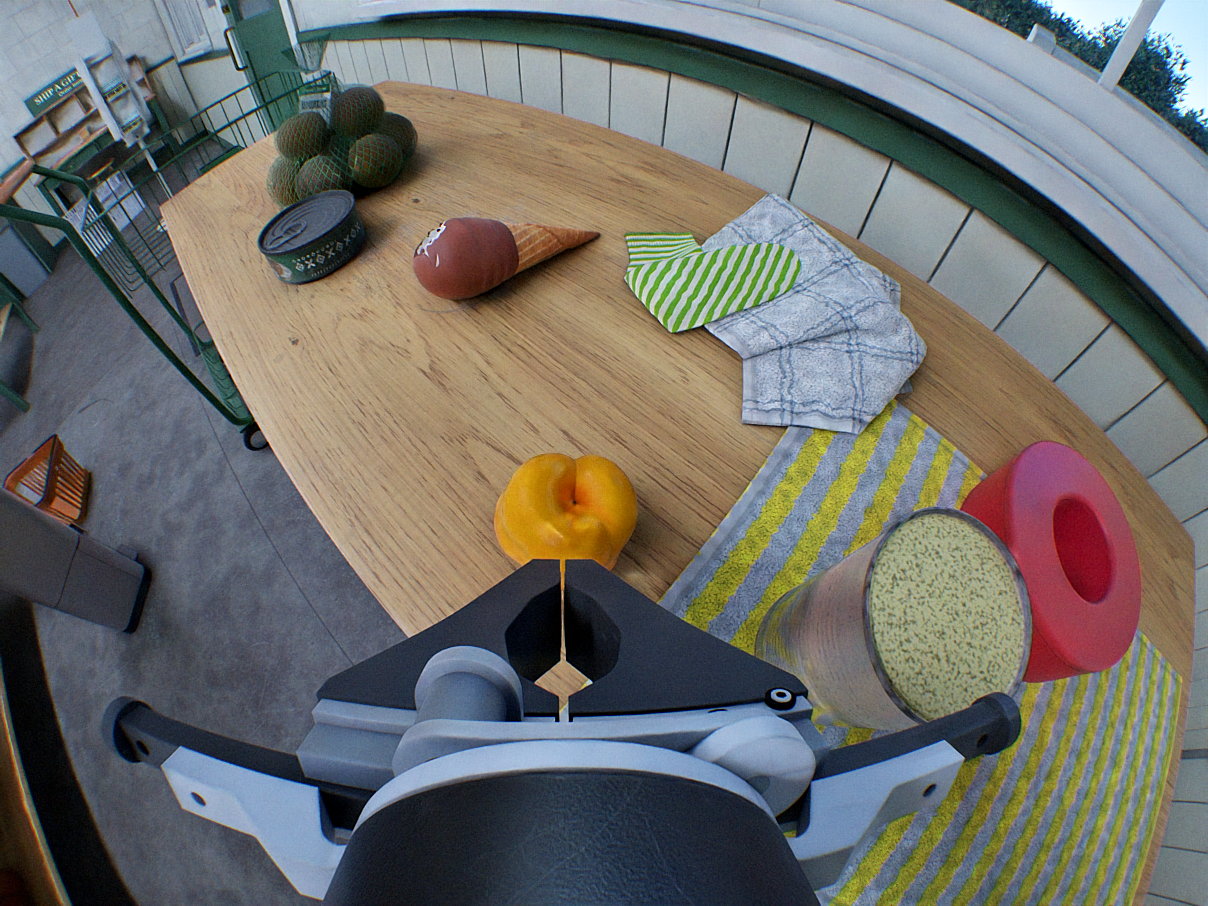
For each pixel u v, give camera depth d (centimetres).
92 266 48.1
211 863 58.1
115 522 100.3
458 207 40.2
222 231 41.8
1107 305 25.7
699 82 43.1
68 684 71.5
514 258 31.4
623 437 27.6
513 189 41.8
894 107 31.9
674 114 48.7
